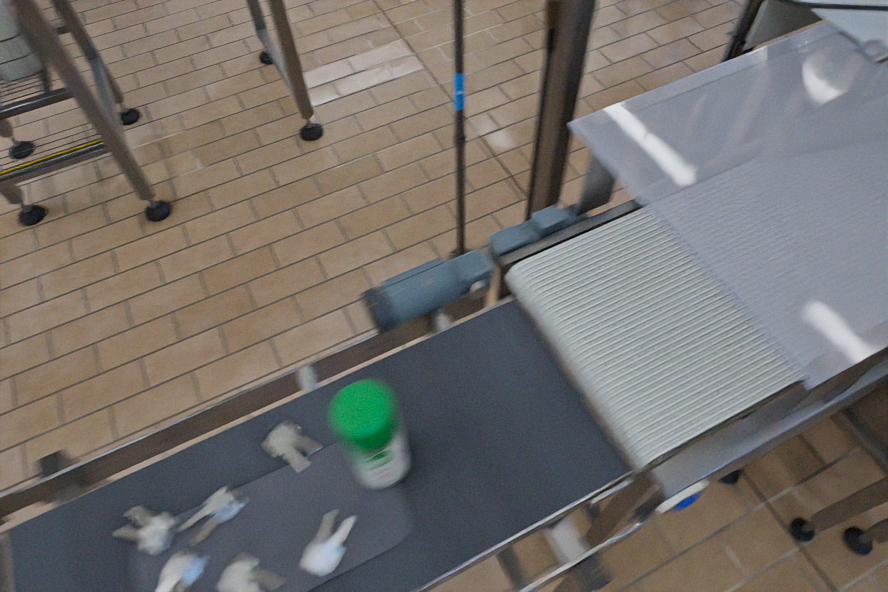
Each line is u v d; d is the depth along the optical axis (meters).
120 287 2.116
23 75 2.028
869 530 1.502
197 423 0.897
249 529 0.769
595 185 0.989
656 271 0.963
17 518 1.696
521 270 0.975
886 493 1.261
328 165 2.404
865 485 1.663
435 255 2.143
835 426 1.756
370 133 2.495
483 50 2.768
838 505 1.409
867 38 0.931
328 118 2.554
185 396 1.881
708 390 0.850
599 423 0.831
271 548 0.755
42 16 1.627
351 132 2.503
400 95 2.618
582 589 0.757
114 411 1.862
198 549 0.758
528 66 2.694
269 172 2.394
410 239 2.186
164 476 0.813
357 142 2.469
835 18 0.961
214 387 1.894
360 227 2.225
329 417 0.848
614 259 0.978
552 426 0.827
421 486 0.791
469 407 0.847
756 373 0.862
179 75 2.748
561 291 0.949
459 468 0.802
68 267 2.172
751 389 0.849
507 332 0.909
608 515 1.231
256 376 1.910
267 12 2.993
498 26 2.863
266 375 1.910
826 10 0.974
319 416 0.850
